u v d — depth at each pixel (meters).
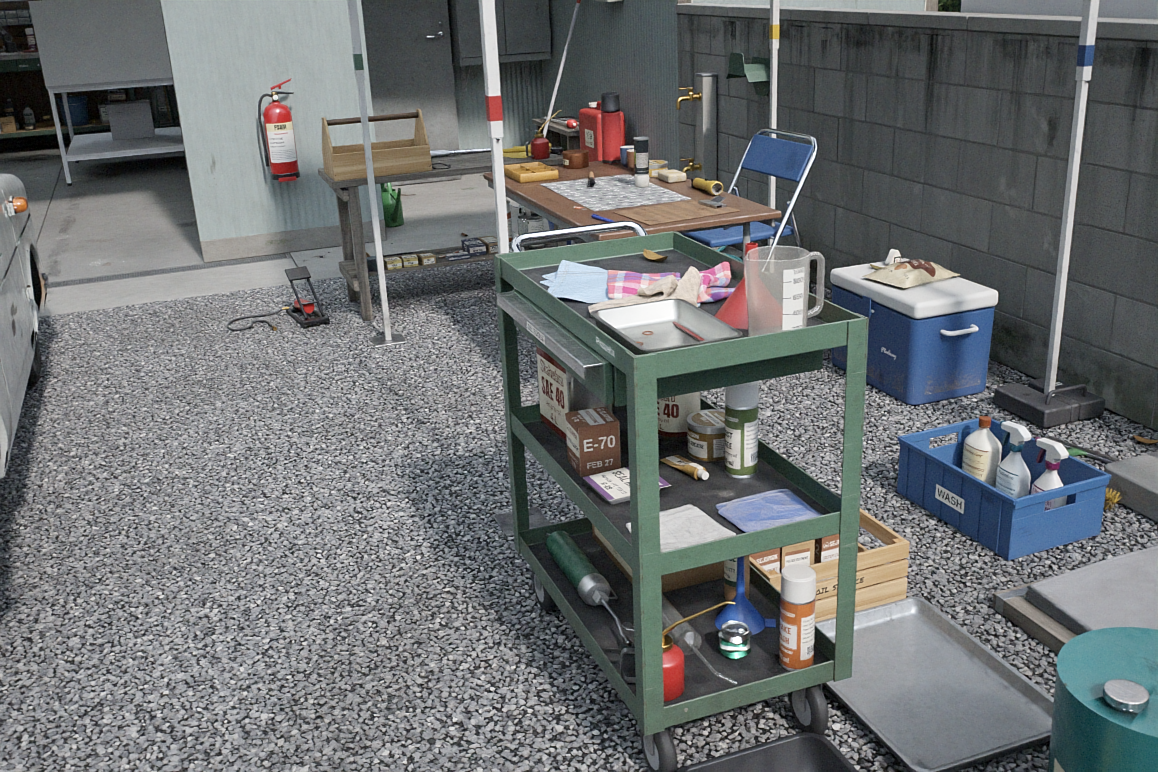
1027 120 3.816
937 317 3.708
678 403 2.405
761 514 2.095
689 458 2.354
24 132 10.374
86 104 10.653
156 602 2.819
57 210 7.764
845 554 2.046
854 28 4.645
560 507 3.211
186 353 4.677
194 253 6.368
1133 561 2.619
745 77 5.547
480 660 2.529
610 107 4.306
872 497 3.181
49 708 2.422
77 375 4.481
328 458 3.608
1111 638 1.861
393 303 5.244
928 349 3.731
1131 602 2.480
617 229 2.584
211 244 6.128
